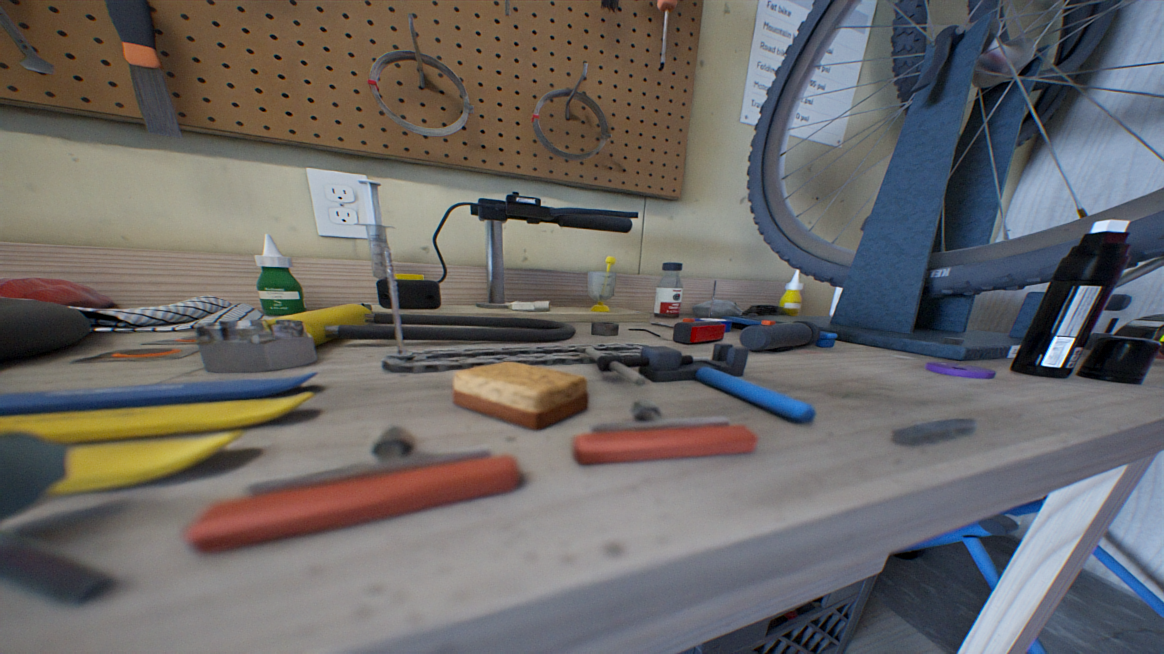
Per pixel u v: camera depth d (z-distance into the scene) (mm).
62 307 241
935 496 109
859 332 393
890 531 111
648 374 208
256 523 69
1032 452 131
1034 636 501
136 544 71
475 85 498
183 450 95
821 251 540
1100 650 766
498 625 62
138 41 362
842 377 236
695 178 685
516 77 512
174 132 391
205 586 62
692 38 579
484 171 548
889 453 125
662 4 518
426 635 57
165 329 303
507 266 615
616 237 668
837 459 119
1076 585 940
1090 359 262
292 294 452
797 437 136
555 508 87
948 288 396
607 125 545
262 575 65
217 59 407
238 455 107
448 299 580
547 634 67
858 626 652
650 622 81
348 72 449
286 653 52
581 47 529
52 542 71
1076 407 189
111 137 413
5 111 382
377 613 58
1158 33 828
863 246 442
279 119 440
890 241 413
